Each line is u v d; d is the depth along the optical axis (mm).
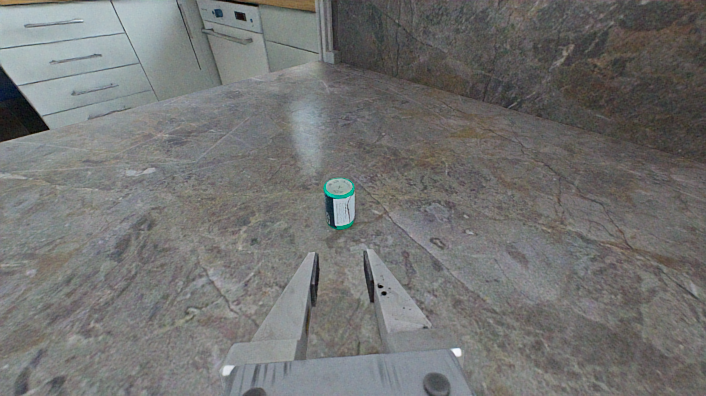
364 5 619
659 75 371
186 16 1566
